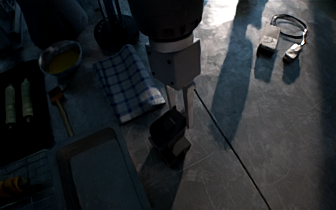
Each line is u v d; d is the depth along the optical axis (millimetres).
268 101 555
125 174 465
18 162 488
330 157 461
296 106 542
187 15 237
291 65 619
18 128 536
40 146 511
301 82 584
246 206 420
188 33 279
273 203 418
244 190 438
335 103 540
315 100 549
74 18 701
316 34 692
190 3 229
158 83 603
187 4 227
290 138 495
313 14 754
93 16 788
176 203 431
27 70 649
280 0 804
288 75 599
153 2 220
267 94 567
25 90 570
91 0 830
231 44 675
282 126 514
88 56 673
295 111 534
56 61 639
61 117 542
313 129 504
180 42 272
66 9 665
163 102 556
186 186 449
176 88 311
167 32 250
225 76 606
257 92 572
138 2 229
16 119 551
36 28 653
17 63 675
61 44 643
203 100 565
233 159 476
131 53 630
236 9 775
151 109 555
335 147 473
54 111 566
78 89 603
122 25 681
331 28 709
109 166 476
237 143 497
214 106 554
